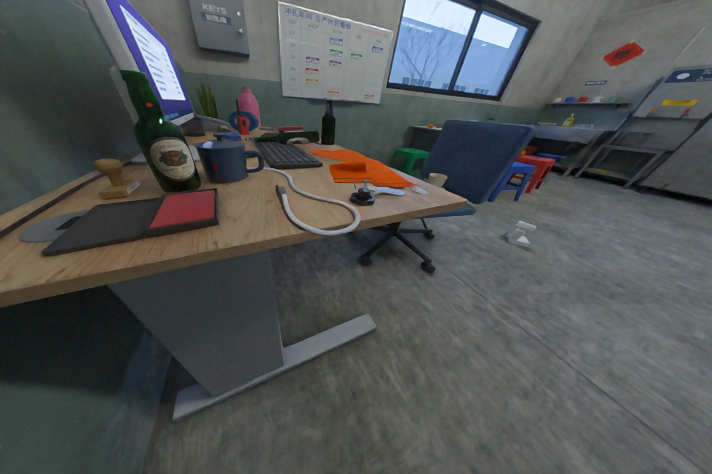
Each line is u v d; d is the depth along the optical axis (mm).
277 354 504
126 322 433
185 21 1234
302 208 306
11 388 233
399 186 409
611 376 608
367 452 447
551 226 1458
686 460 462
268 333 428
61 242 203
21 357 247
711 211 1907
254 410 498
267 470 418
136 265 186
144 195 317
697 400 566
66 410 287
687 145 1984
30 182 290
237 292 319
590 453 464
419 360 619
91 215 252
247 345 421
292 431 470
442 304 807
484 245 1195
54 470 261
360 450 449
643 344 703
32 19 336
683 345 708
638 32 2416
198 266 261
